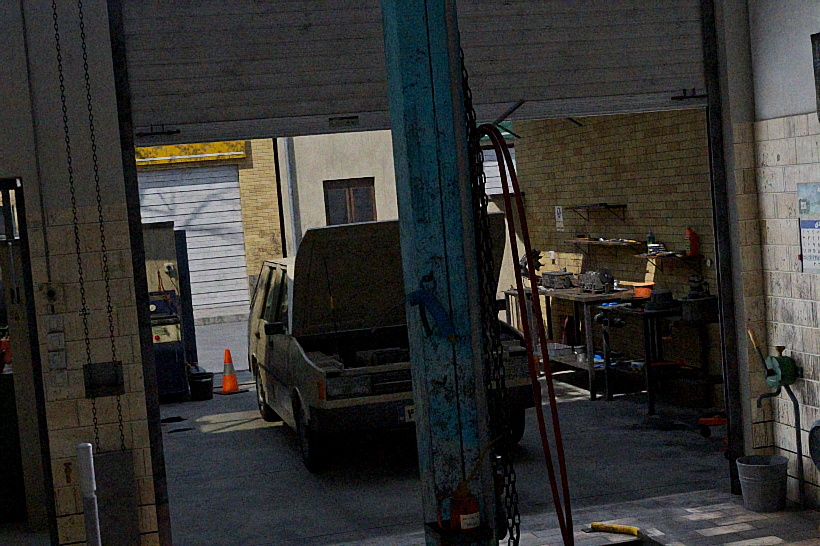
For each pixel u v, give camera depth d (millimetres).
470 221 2874
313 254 8740
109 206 6318
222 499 8318
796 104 6704
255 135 6596
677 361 10720
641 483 7806
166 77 6496
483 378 2897
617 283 11613
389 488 8235
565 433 9566
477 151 2938
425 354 2862
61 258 6274
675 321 9582
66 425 6313
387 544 6906
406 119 2829
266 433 10623
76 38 6266
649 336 11037
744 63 7116
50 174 6264
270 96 6627
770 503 6914
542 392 11550
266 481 8755
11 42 6195
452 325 2839
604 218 11943
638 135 11041
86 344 6320
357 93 6733
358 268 8962
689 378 9687
